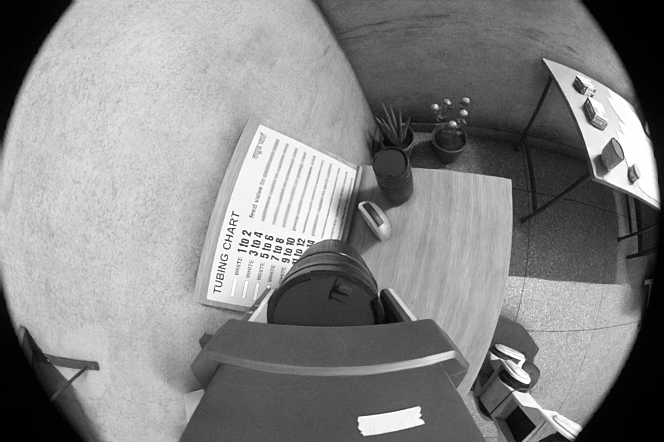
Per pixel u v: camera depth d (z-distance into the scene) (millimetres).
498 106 754
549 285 618
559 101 416
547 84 367
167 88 247
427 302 393
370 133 1278
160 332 282
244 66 388
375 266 476
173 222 322
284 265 439
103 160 174
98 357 126
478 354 291
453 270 385
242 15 314
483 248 362
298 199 462
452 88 815
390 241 476
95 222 174
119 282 214
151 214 277
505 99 679
